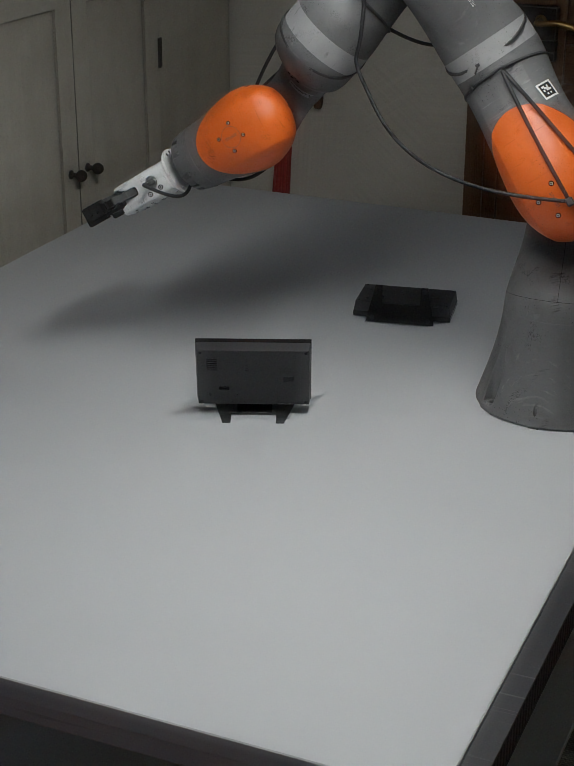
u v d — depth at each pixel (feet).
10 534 6.397
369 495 6.738
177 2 12.105
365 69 12.679
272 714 5.215
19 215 10.517
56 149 10.809
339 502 6.675
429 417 7.521
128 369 8.089
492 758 5.007
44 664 5.494
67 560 6.195
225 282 9.401
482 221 10.618
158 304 9.028
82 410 7.590
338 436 7.312
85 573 6.098
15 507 6.624
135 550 6.273
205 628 5.721
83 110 11.011
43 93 10.540
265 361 7.356
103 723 5.298
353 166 13.045
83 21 10.814
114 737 5.347
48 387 7.860
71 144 10.938
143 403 7.672
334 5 7.124
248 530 6.435
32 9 10.211
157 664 5.496
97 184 11.406
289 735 5.104
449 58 7.076
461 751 5.026
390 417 7.520
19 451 7.148
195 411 7.582
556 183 6.871
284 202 11.047
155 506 6.636
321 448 7.187
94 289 9.274
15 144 10.330
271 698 5.302
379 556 6.232
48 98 10.607
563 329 7.279
